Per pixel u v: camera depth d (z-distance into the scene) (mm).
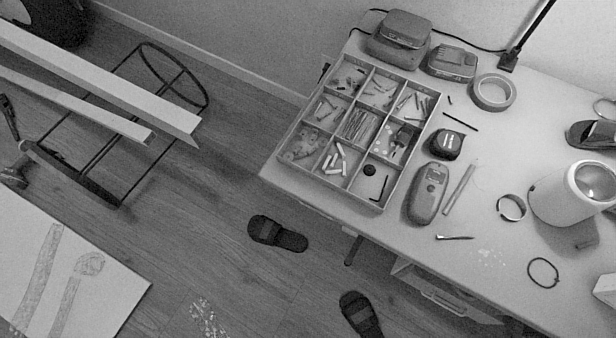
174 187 1622
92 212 1589
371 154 812
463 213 768
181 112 1238
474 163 807
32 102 1846
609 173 659
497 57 932
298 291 1419
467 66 864
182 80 1865
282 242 1476
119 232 1546
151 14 1789
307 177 817
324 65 1370
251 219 1521
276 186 816
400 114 871
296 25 1285
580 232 742
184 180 1634
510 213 764
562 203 682
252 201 1579
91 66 1356
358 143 843
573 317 679
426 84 907
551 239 739
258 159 1662
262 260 1474
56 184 1651
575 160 807
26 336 1392
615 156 807
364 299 1351
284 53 1471
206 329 1365
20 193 1640
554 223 737
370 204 755
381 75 917
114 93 1293
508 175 799
